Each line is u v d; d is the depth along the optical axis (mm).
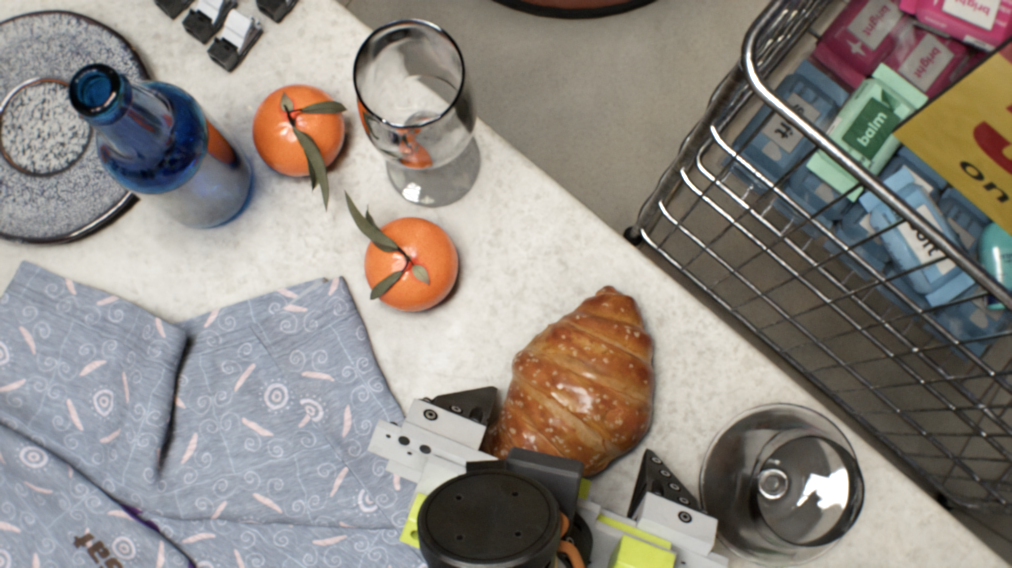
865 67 1107
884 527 824
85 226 825
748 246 1604
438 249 797
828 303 1146
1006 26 1081
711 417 830
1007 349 1592
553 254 839
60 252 841
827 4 1159
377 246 797
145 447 800
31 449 798
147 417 800
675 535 732
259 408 821
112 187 829
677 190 1610
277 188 843
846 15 1111
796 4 994
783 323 1596
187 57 851
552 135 1616
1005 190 671
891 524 824
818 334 1595
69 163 836
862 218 1093
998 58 560
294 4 851
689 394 831
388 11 1630
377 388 820
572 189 1611
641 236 1504
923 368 1591
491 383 832
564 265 838
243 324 834
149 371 801
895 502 825
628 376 788
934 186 1098
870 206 1076
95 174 832
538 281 838
